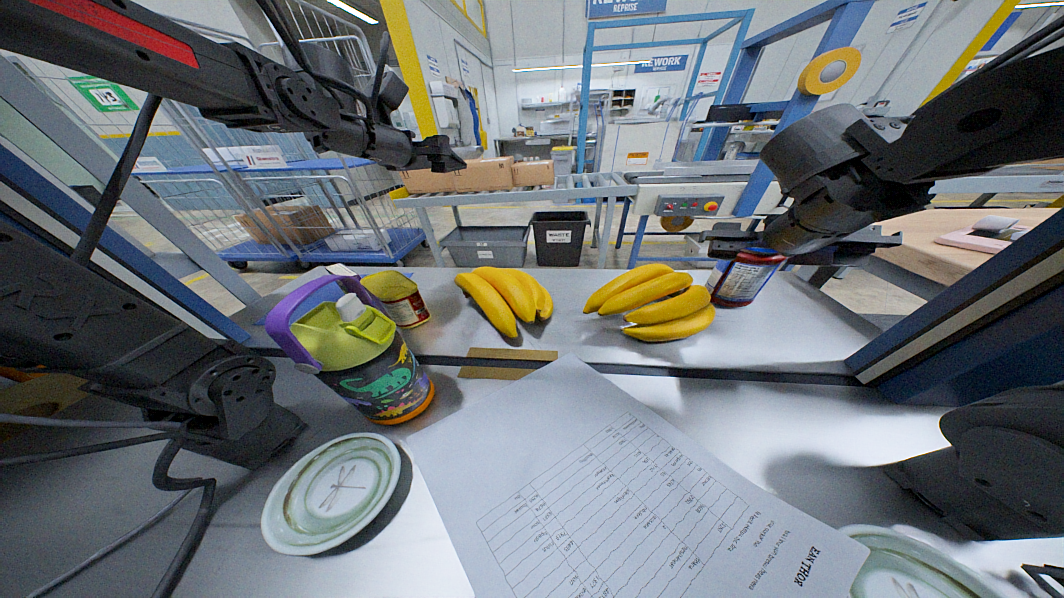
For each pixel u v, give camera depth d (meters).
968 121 0.156
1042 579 0.169
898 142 0.170
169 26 0.180
